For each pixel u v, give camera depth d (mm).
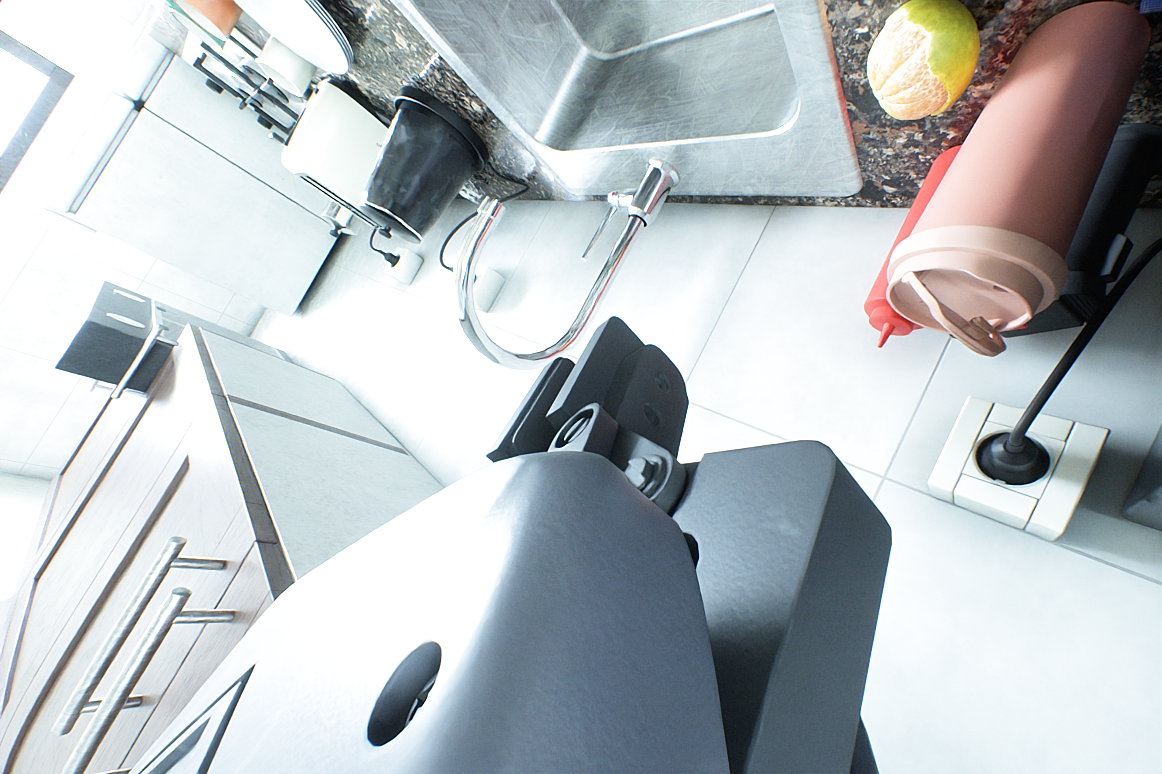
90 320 932
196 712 57
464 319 515
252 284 1569
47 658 634
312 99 930
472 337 528
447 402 907
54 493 1264
